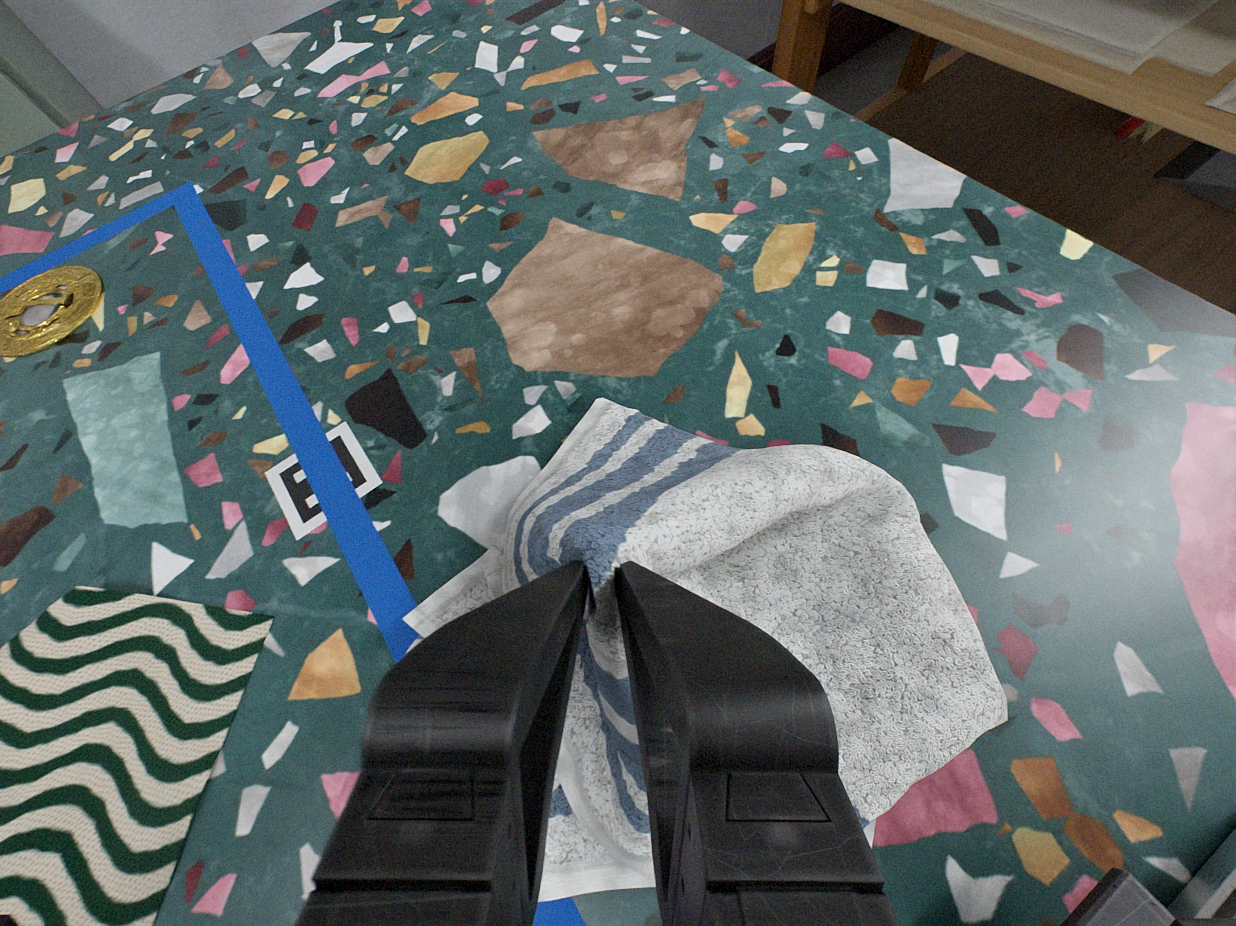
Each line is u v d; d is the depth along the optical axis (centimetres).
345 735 21.2
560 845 17.5
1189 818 17.1
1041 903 16.6
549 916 17.8
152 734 22.0
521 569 17.1
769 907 5.3
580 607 12.9
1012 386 24.5
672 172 34.1
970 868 17.1
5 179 43.5
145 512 27.2
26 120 52.9
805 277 28.9
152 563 25.8
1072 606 20.2
